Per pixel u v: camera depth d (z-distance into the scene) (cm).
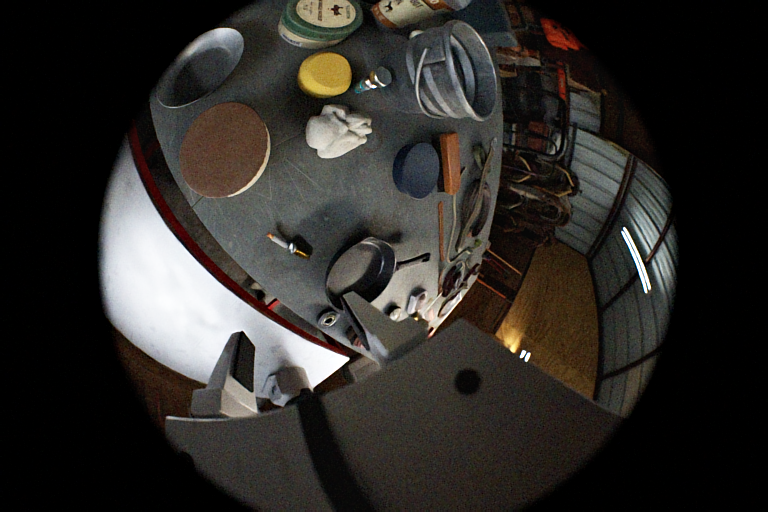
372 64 14.6
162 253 11.3
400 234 37.1
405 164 25.1
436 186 38.0
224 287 23.0
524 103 118.1
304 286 26.3
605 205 123.8
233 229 15.1
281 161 15.8
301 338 42.9
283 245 19.8
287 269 22.9
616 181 83.2
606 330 98.8
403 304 54.9
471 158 43.4
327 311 31.1
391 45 13.4
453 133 27.0
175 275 14.2
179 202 43.7
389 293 45.5
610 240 128.6
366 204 27.5
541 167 174.8
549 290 195.7
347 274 31.3
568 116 100.7
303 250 23.5
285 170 16.7
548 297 189.4
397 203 32.2
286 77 10.1
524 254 255.6
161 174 26.7
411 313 63.9
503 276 240.5
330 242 26.2
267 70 8.0
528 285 215.3
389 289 44.5
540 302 190.1
